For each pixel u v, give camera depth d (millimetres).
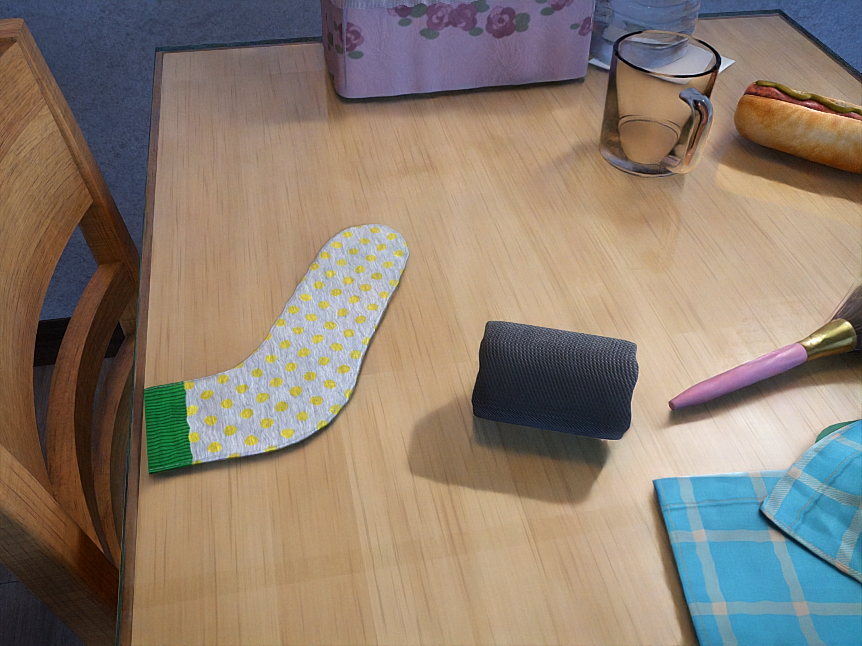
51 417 613
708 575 415
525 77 789
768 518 441
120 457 719
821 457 467
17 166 602
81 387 646
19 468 416
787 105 688
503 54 771
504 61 776
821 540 429
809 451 473
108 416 721
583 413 449
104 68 1180
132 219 1355
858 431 483
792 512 441
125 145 1266
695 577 414
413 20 729
